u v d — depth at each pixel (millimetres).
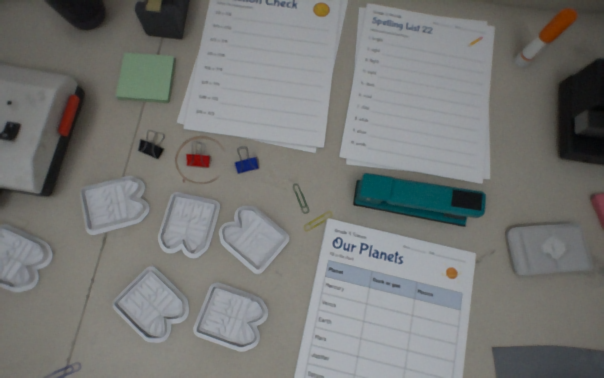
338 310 525
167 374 499
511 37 650
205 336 509
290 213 559
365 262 543
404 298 533
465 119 606
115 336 509
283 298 529
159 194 559
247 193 565
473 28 649
